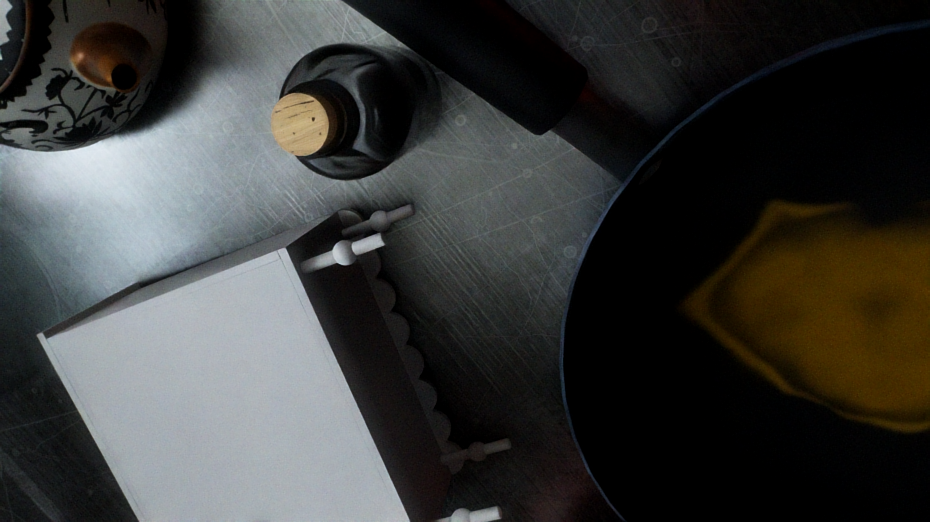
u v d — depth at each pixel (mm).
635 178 216
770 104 229
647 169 218
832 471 271
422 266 286
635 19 242
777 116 238
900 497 269
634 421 276
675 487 273
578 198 265
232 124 286
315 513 257
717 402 273
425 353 298
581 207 266
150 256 313
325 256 231
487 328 288
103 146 301
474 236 278
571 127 211
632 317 270
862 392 259
